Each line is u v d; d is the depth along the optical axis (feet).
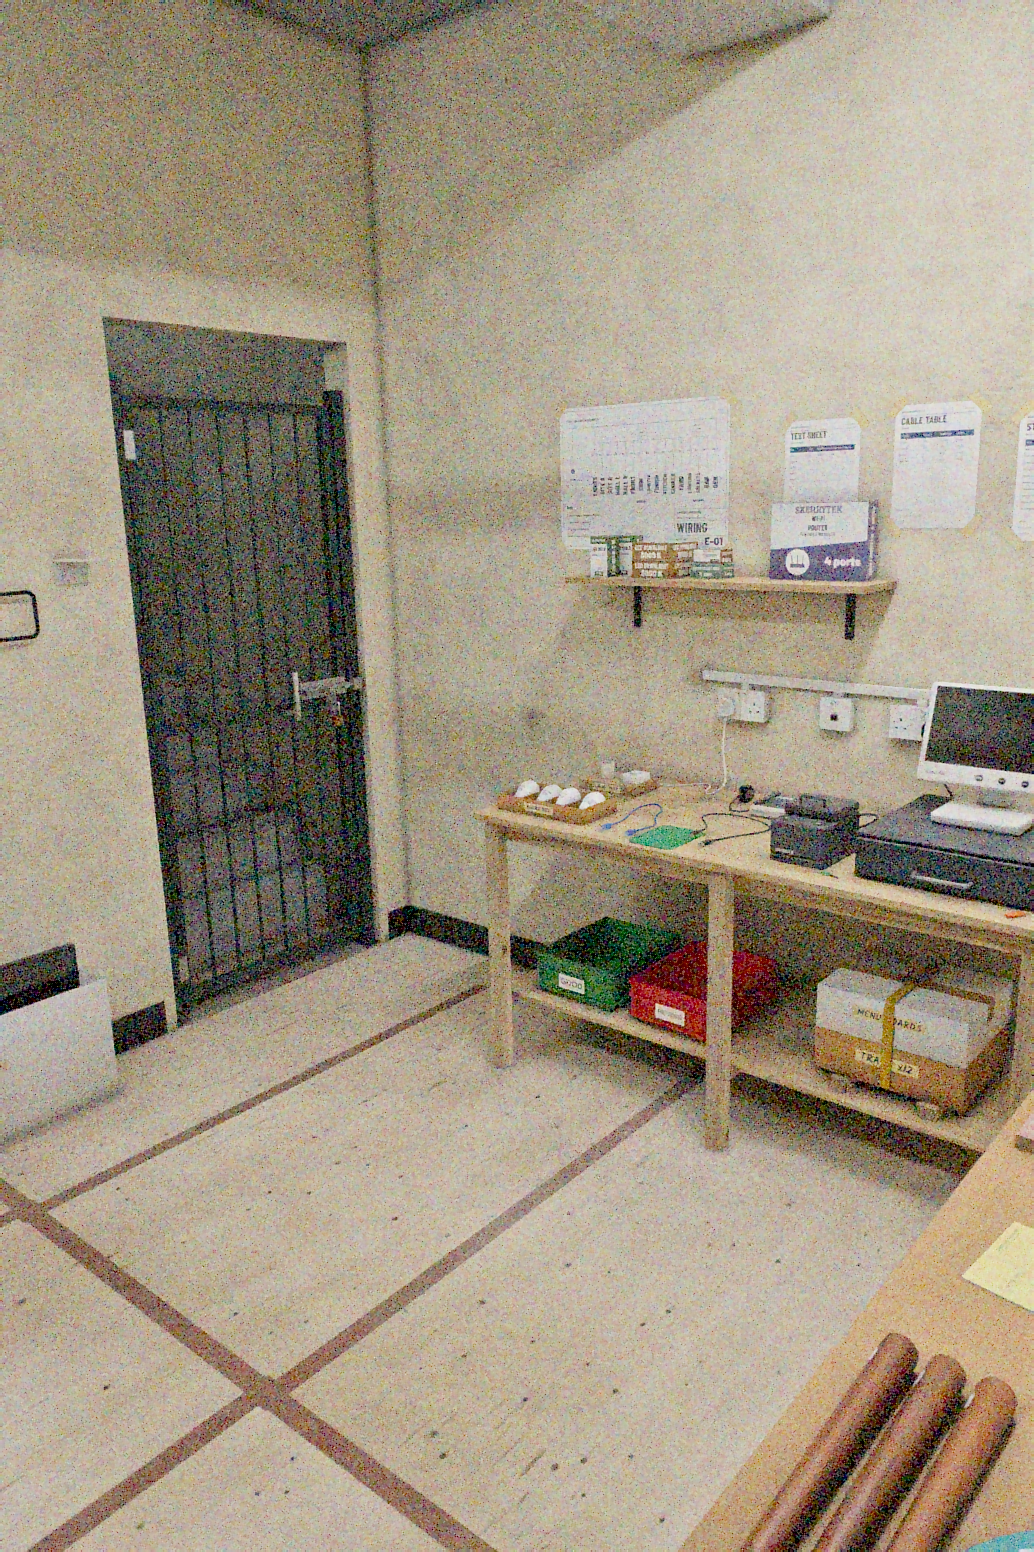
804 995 10.683
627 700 11.633
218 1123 10.157
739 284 9.953
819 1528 3.383
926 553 9.378
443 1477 6.423
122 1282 8.105
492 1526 6.109
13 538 9.992
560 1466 6.474
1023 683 9.090
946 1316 4.231
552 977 10.825
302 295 11.968
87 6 9.846
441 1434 6.718
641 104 10.207
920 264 8.954
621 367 10.888
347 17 11.334
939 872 7.977
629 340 10.773
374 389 12.893
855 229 9.221
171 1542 6.066
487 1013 12.181
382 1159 9.536
